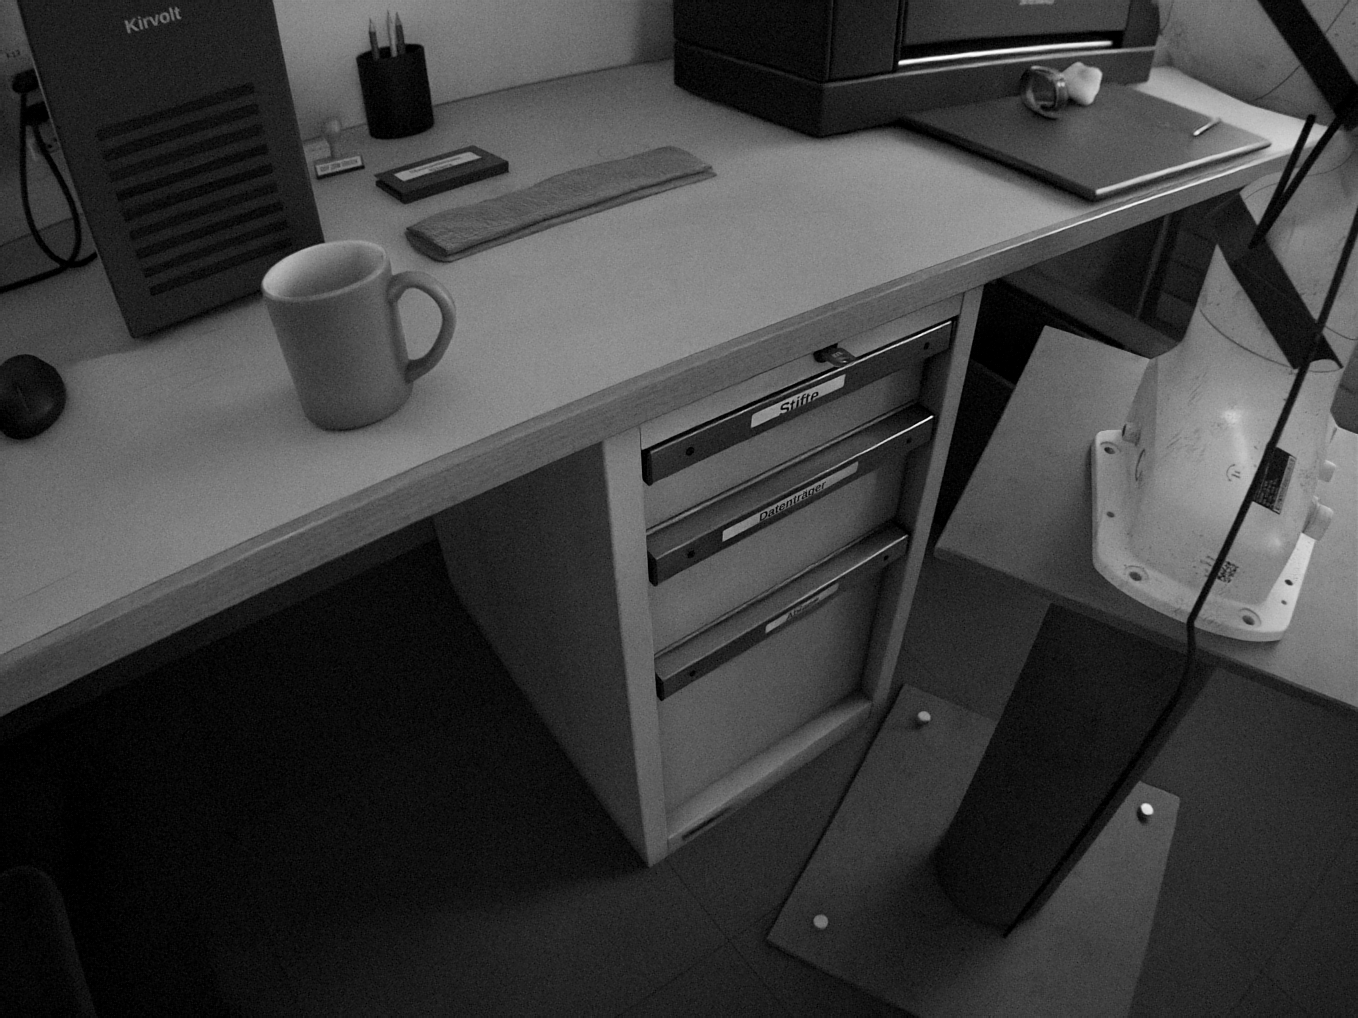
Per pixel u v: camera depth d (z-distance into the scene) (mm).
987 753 871
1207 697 1223
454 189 812
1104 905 973
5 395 499
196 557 426
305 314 448
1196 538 480
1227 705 1210
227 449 497
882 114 935
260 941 943
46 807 1052
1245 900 968
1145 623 489
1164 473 494
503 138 933
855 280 654
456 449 495
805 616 976
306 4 893
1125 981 895
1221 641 477
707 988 929
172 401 540
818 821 1097
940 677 1273
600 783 1062
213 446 500
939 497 1491
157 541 435
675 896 1018
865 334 705
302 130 982
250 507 456
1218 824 1058
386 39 980
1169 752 1153
